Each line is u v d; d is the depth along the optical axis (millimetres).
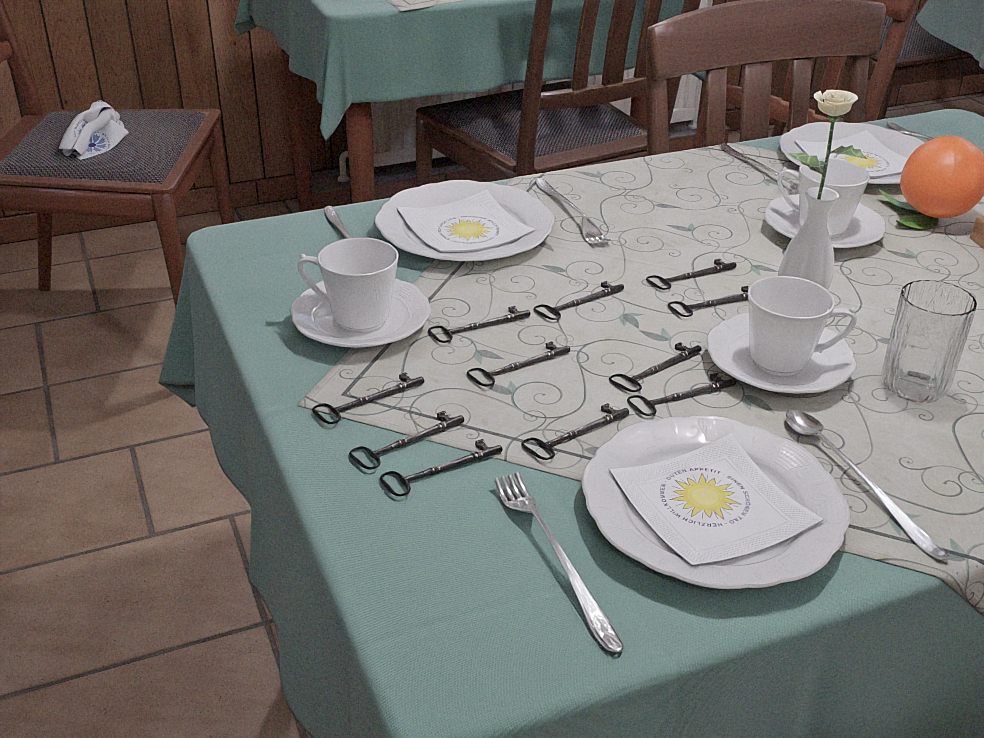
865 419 991
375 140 2963
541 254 1249
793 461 912
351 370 1044
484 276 1203
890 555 843
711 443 934
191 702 1630
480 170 2303
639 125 2385
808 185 1248
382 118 2932
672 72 1548
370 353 1069
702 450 930
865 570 830
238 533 1942
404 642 763
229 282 1185
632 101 2464
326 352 1072
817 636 793
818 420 973
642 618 786
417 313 1102
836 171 1294
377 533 856
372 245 1100
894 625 826
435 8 2096
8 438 2157
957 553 846
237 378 1066
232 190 3011
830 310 995
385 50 2093
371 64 2098
